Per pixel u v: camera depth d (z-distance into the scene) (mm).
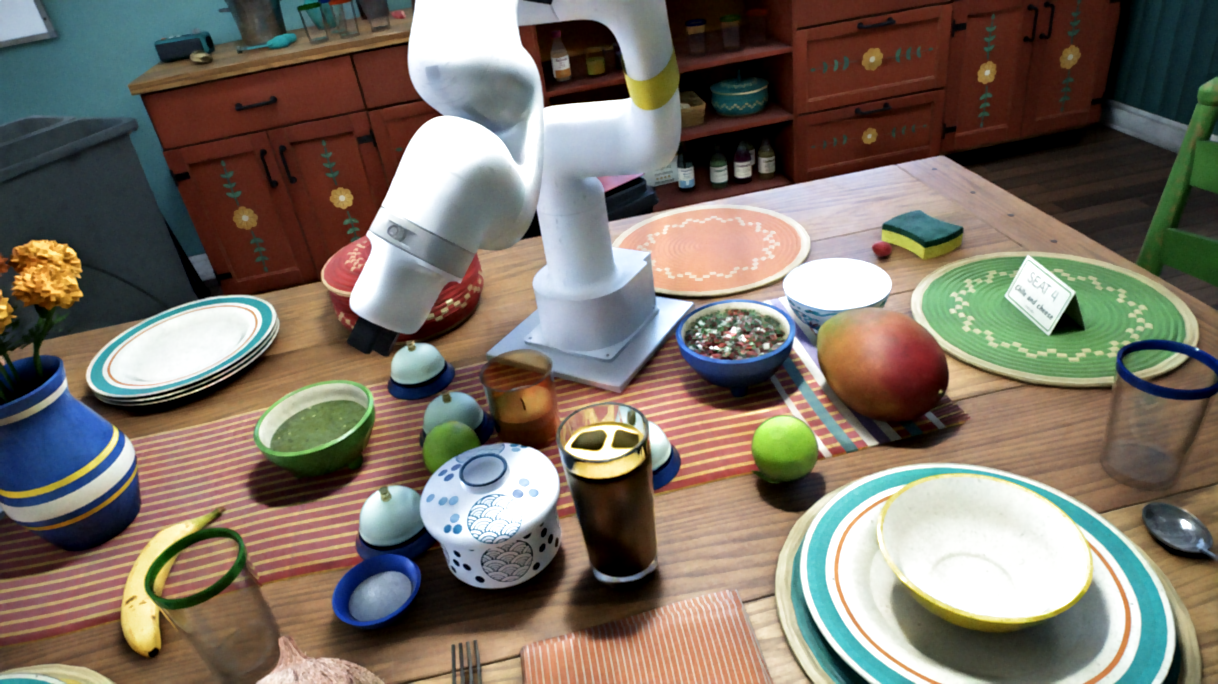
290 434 851
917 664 544
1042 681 521
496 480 644
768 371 825
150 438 956
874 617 585
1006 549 608
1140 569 577
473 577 657
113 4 2697
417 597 690
